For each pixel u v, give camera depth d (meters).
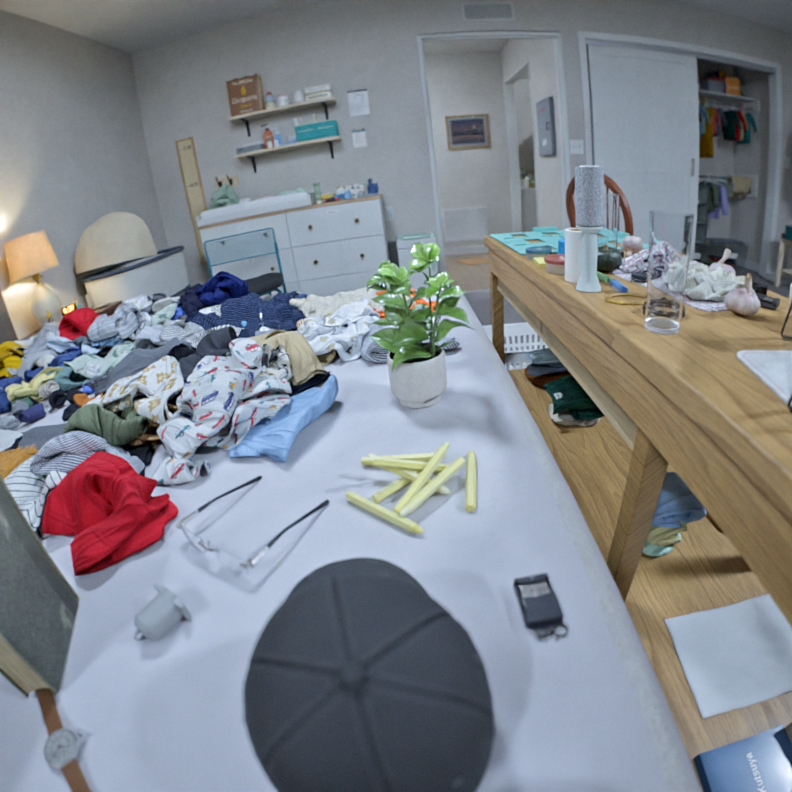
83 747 0.261
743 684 0.497
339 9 2.502
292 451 0.674
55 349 1.193
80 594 0.426
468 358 0.916
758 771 0.358
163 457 0.694
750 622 0.584
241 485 0.583
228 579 0.449
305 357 0.892
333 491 0.576
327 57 2.676
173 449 0.644
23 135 1.640
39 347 1.197
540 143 3.474
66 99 1.927
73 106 2.002
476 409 0.725
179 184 3.069
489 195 4.891
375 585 0.272
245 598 0.424
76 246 2.172
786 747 0.369
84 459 0.593
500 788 0.238
